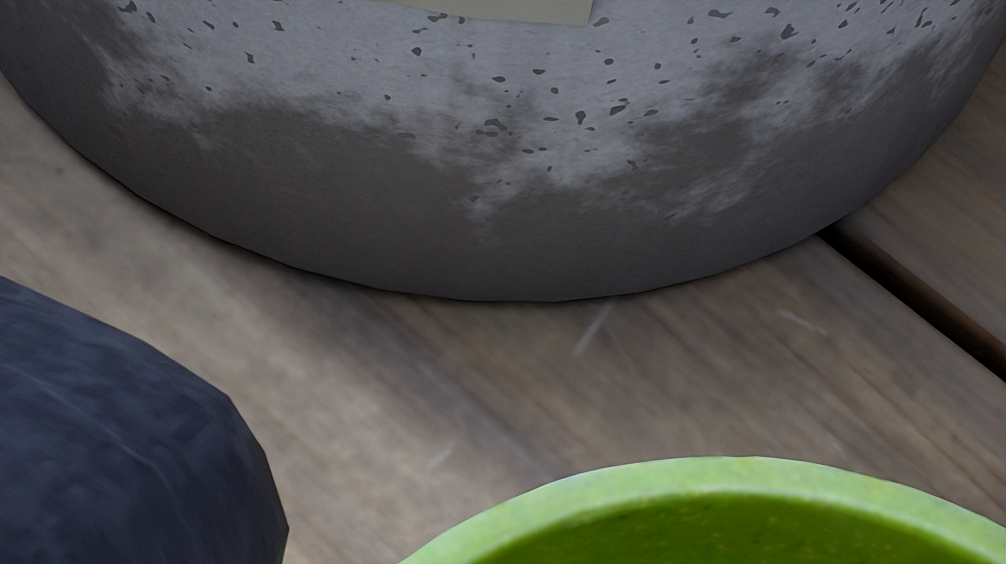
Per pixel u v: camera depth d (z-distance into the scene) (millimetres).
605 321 446
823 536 306
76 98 433
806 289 455
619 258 433
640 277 440
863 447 438
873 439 439
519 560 298
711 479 302
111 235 445
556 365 440
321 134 404
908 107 434
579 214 418
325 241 430
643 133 400
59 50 424
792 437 437
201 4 386
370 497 422
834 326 451
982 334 456
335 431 428
